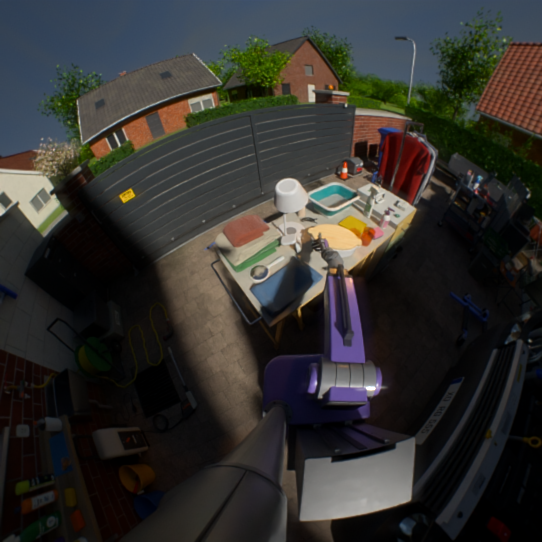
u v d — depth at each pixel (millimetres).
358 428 338
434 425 517
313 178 2934
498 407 246
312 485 177
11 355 461
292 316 1680
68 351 1164
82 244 1636
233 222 1016
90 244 1717
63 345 1130
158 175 1651
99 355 1278
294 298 895
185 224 2275
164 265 2274
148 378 1453
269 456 101
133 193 1606
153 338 1698
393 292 1654
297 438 397
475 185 1268
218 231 2500
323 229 1046
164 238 2219
